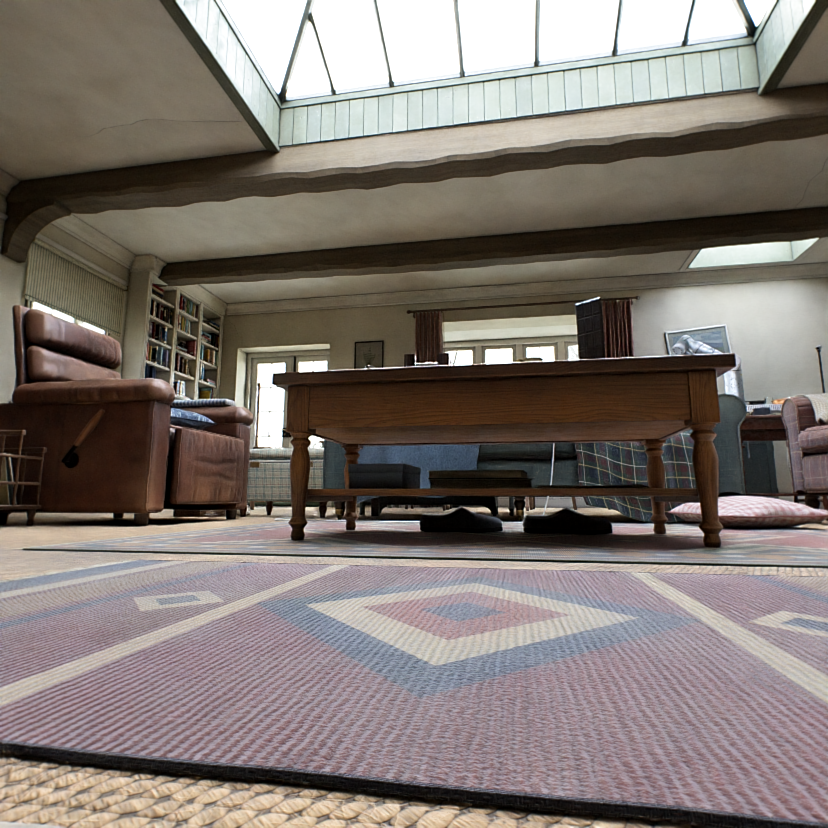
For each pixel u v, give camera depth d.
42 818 0.200
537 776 0.222
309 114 4.063
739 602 0.593
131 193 4.319
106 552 1.164
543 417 1.354
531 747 0.248
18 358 2.582
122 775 0.231
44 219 4.565
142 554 1.125
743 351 6.161
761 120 3.480
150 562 0.949
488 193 4.688
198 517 3.207
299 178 4.053
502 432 1.584
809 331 6.068
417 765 0.231
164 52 3.208
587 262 6.058
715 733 0.263
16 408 2.378
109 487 2.229
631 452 2.491
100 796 0.215
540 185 4.567
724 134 3.581
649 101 3.604
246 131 3.899
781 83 3.440
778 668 0.363
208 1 3.156
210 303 7.064
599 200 4.795
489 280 6.564
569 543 1.353
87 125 3.839
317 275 5.887
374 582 0.729
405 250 5.574
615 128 3.639
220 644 0.421
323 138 4.007
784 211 4.948
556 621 0.501
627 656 0.390
